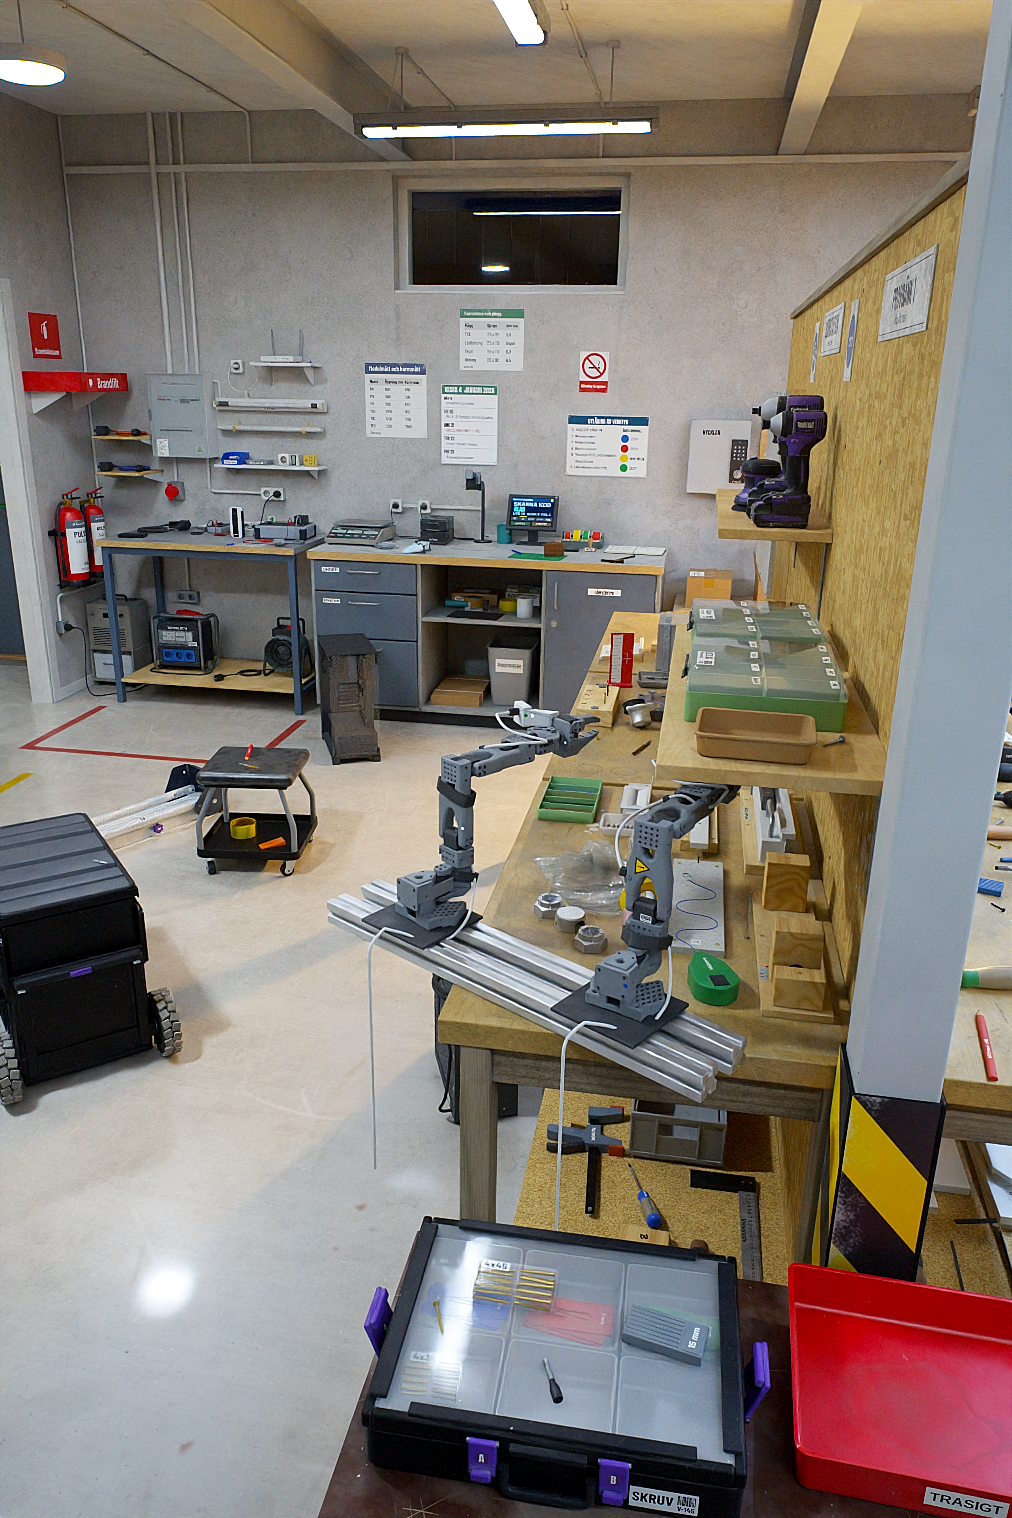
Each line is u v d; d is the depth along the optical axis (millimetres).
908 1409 1233
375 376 5742
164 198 5643
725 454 5468
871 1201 1345
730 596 5499
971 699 1133
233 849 3971
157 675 6006
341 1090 2759
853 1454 1179
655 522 5731
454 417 5731
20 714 5744
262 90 5047
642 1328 1219
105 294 5859
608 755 2592
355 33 4188
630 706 2757
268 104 5305
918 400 1391
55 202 5638
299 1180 2448
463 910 1701
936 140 4956
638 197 5248
